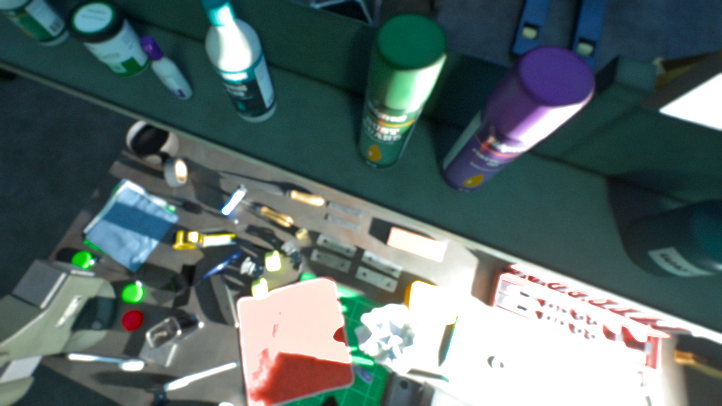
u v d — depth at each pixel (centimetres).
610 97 32.9
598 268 39.8
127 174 96.2
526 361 79.2
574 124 37.9
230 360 79.7
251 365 79.1
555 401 76.4
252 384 77.5
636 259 39.3
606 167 42.3
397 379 74.1
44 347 70.9
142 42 39.2
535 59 25.8
